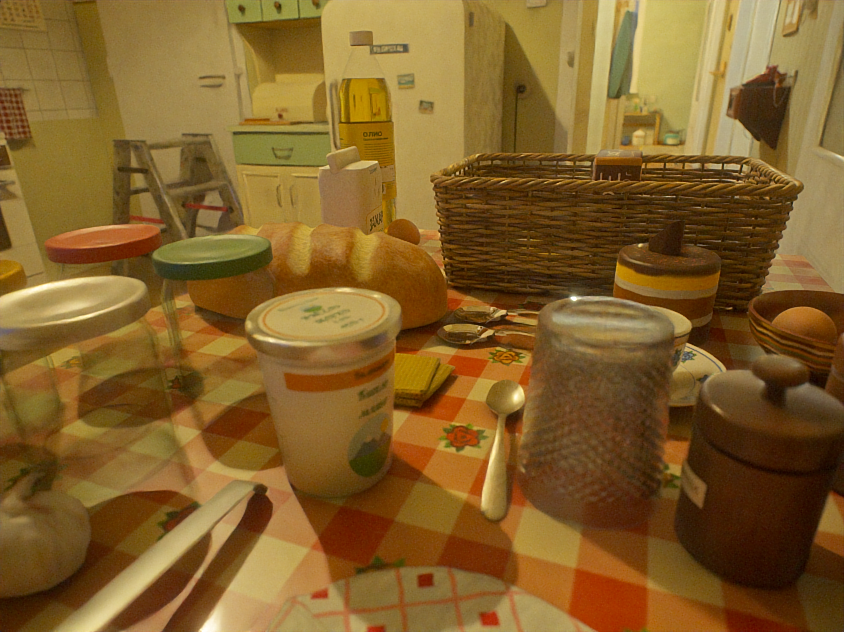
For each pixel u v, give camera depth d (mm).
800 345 381
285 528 291
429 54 1871
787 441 219
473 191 570
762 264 518
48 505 255
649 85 9261
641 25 9034
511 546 276
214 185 2806
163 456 352
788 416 229
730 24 5782
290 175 2486
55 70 3004
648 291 465
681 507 271
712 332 509
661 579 256
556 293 597
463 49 1836
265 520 297
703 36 7124
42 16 2900
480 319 547
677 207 517
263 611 245
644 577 257
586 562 266
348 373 278
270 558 273
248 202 2621
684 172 713
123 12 2892
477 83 1985
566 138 2377
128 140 2538
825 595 246
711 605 243
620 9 5363
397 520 295
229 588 257
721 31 6250
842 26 1788
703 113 6592
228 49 2752
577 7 2185
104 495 319
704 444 247
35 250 2435
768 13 4218
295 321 292
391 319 290
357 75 1987
